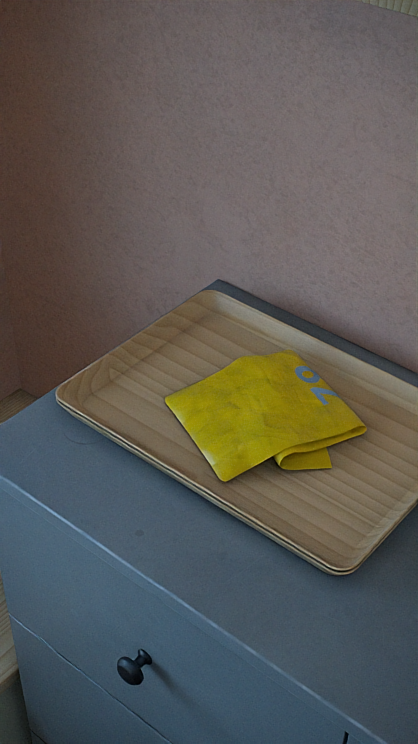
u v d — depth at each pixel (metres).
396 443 1.097
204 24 1.164
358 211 1.151
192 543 0.996
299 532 0.996
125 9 1.235
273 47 1.116
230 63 1.167
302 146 1.158
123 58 1.278
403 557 0.986
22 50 1.401
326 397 1.122
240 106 1.190
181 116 1.261
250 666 0.939
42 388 1.831
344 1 1.029
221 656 0.967
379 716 0.851
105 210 1.455
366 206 1.140
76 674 1.231
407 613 0.934
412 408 1.139
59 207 1.525
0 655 1.420
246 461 1.050
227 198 1.279
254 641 0.908
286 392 1.122
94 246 1.515
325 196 1.172
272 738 0.980
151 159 1.337
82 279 1.578
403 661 0.893
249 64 1.150
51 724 1.380
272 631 0.916
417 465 1.071
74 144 1.427
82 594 1.106
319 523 1.005
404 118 1.050
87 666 1.196
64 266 1.593
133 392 1.158
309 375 1.154
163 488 1.054
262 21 1.108
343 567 0.955
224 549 0.991
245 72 1.159
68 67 1.355
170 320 1.246
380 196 1.120
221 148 1.243
